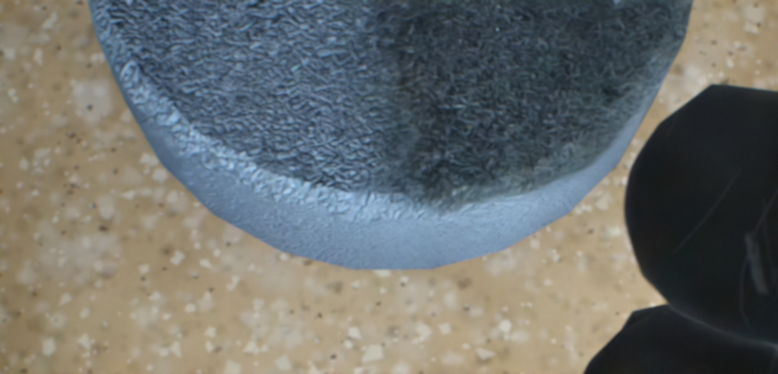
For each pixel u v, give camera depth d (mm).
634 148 210
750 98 107
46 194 200
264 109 174
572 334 204
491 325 203
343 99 175
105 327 198
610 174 209
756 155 104
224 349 199
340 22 177
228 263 201
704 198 105
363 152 174
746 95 108
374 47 177
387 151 174
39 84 203
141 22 174
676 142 107
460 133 176
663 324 129
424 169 174
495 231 190
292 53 176
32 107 202
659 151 109
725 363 125
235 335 199
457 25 178
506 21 179
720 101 108
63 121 202
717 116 107
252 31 176
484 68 178
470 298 204
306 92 175
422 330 202
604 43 180
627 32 181
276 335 200
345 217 175
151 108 175
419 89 176
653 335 128
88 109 203
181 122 173
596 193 208
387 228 179
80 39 205
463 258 199
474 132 176
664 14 181
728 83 214
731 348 126
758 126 105
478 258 205
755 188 103
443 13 178
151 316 199
